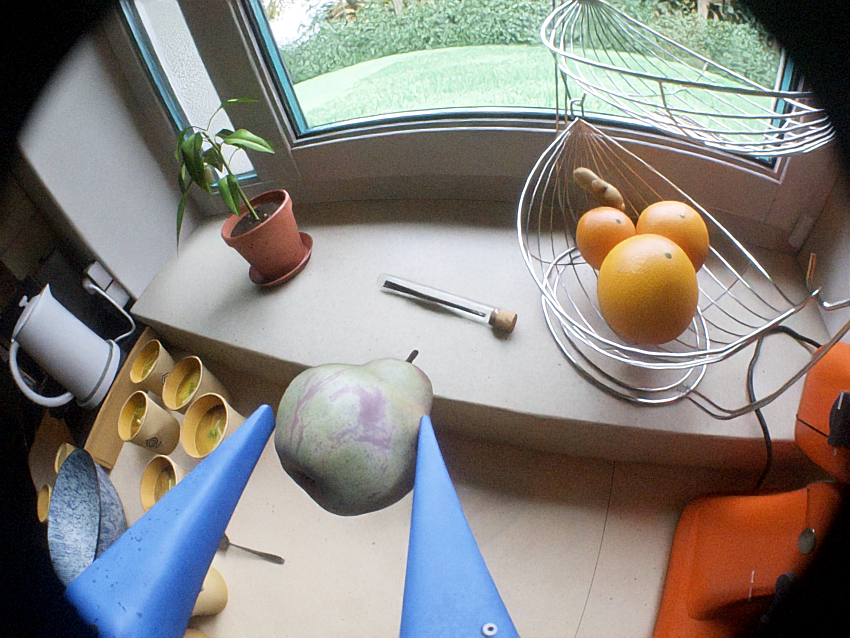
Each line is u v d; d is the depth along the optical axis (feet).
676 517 0.904
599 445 1.006
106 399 1.468
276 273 1.479
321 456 0.391
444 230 1.504
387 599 0.966
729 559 0.562
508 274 1.271
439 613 0.200
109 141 1.315
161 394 1.629
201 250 1.981
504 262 1.313
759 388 0.751
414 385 0.515
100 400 1.438
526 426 1.022
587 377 0.948
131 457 1.512
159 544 0.216
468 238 1.440
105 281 1.604
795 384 0.695
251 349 1.304
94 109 1.094
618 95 0.397
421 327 1.199
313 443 0.395
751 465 0.842
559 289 1.182
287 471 0.461
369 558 1.078
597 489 1.073
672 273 0.644
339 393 0.436
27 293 1.090
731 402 0.767
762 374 0.773
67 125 0.948
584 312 1.101
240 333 1.375
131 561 0.183
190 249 2.052
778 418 0.664
